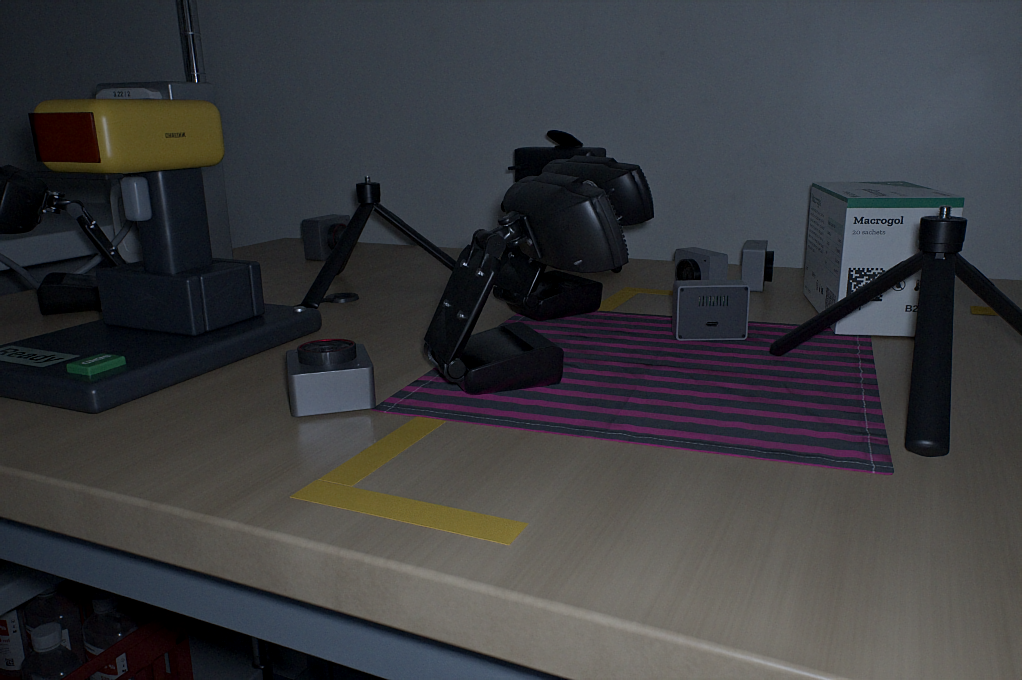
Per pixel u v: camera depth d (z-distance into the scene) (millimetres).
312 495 377
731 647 267
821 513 352
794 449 415
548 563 317
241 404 499
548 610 292
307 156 1136
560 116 965
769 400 484
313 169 1137
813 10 825
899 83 809
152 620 1199
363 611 332
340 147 1109
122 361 513
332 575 335
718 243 921
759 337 616
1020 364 544
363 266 940
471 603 307
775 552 322
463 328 474
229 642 1466
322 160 1127
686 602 291
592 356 577
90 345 559
